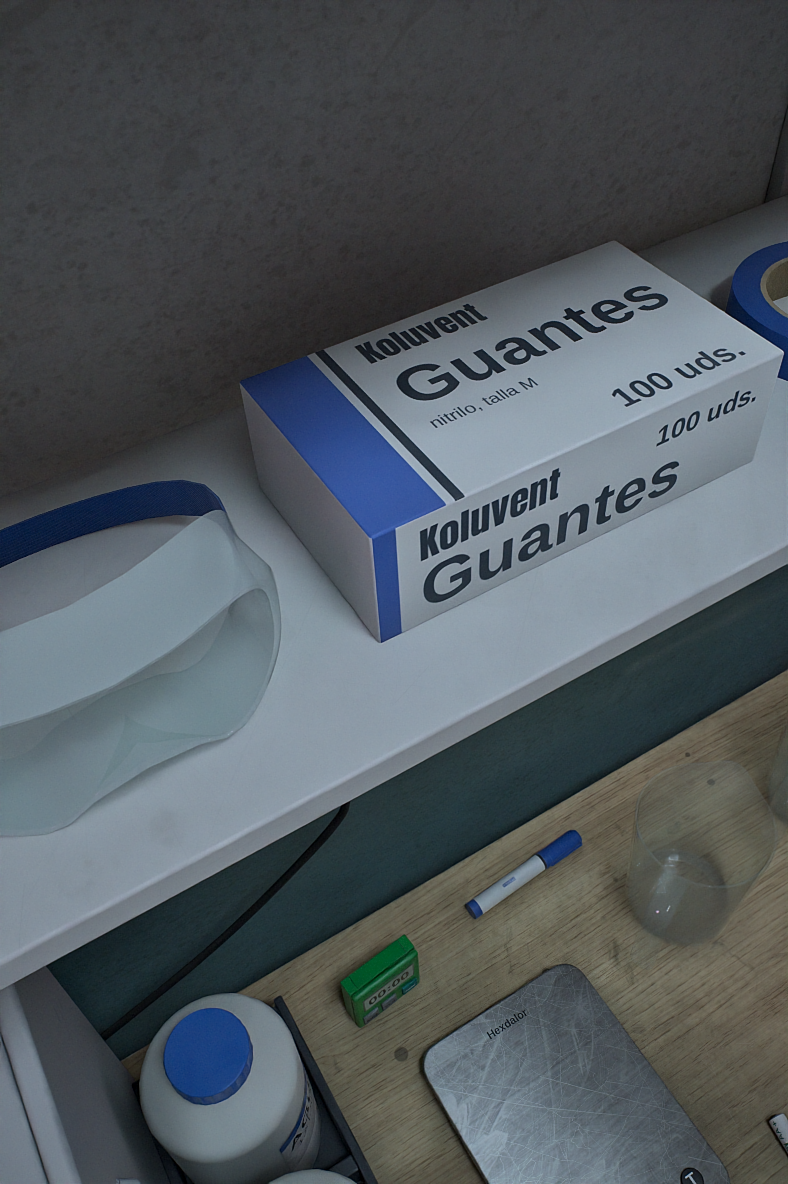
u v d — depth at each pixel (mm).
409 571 409
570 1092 848
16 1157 486
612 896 980
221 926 944
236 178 478
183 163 460
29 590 461
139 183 455
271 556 469
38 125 418
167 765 396
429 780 976
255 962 1032
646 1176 804
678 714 1204
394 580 408
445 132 522
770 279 573
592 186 599
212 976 1001
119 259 473
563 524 446
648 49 556
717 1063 875
